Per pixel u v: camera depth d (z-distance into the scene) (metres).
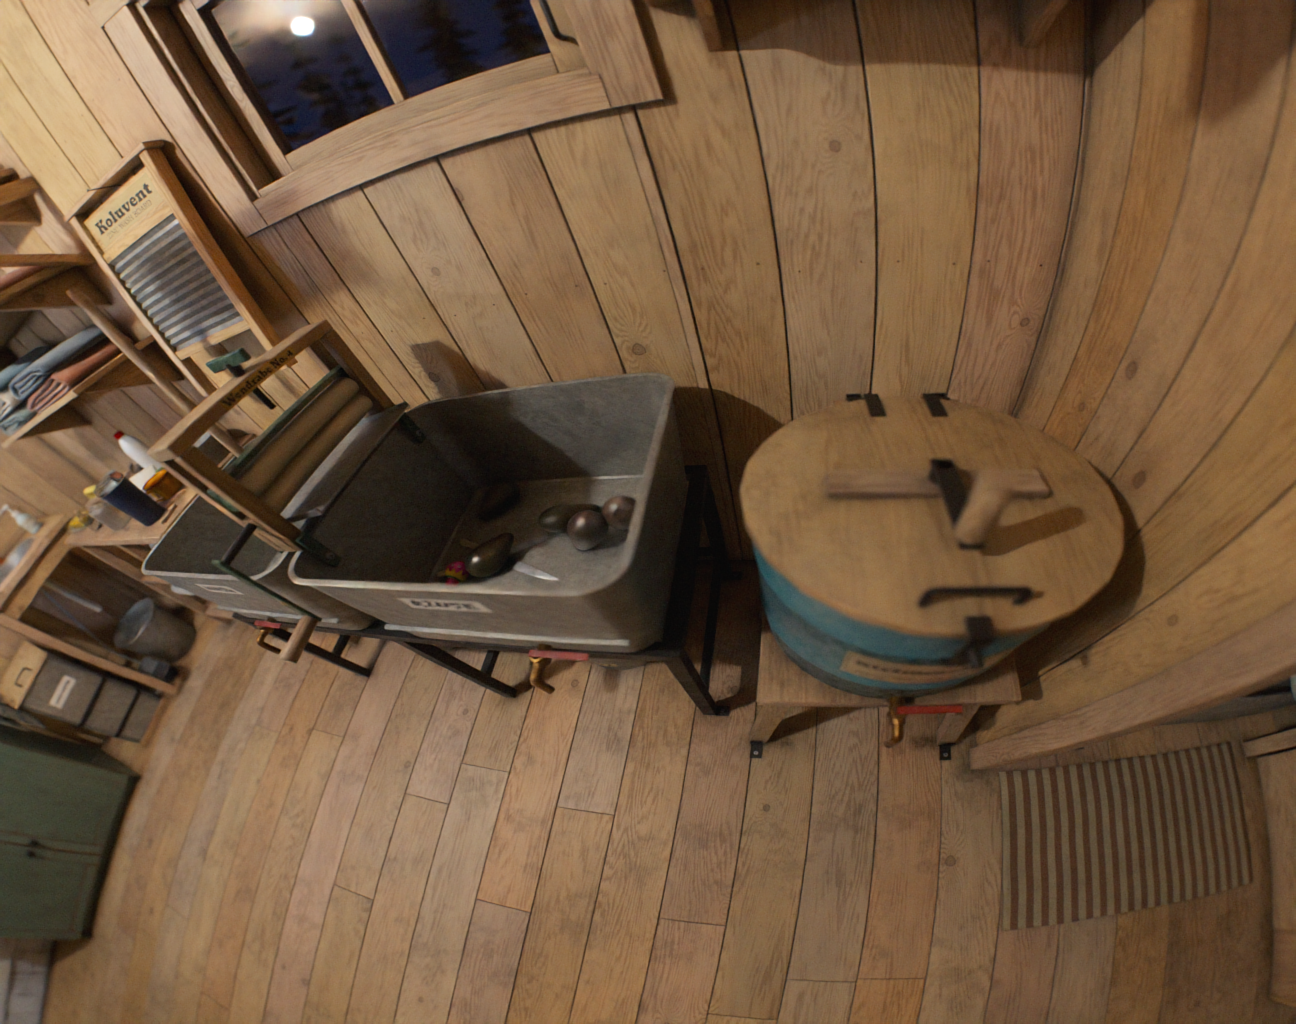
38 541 1.064
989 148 0.383
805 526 0.496
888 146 0.420
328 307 0.758
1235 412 0.286
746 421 0.939
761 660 0.766
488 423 0.934
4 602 0.931
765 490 0.541
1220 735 0.729
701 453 1.043
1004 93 0.304
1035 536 0.424
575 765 1.114
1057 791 0.799
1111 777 0.774
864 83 0.344
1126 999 0.403
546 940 0.811
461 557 0.961
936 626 0.391
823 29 0.284
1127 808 0.713
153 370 0.669
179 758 1.307
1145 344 0.394
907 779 0.925
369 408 0.793
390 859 0.995
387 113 0.446
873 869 0.805
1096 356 0.500
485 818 1.050
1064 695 0.615
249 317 0.693
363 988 0.730
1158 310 0.353
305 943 0.825
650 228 0.595
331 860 1.004
